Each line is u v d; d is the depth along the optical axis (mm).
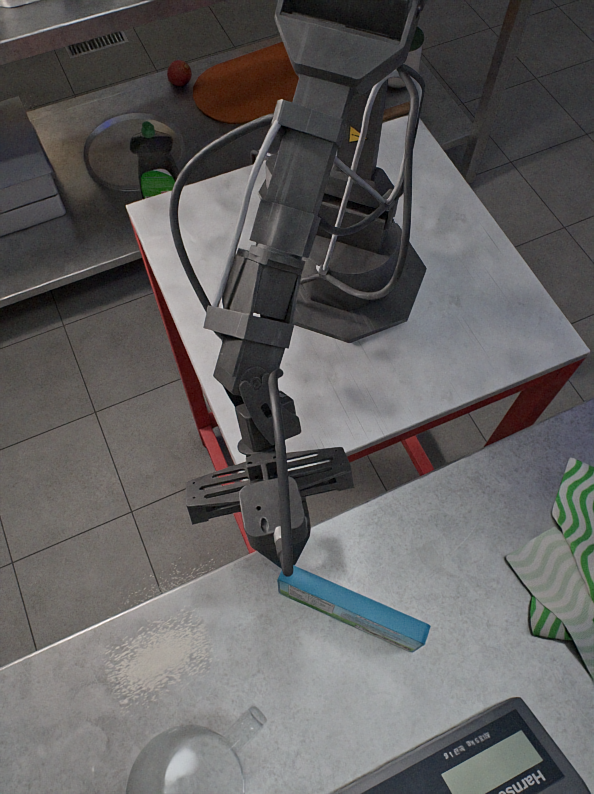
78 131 1957
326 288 841
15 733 650
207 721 655
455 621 697
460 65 2380
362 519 745
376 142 684
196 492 601
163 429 1753
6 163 1692
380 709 660
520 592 710
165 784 631
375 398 823
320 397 823
